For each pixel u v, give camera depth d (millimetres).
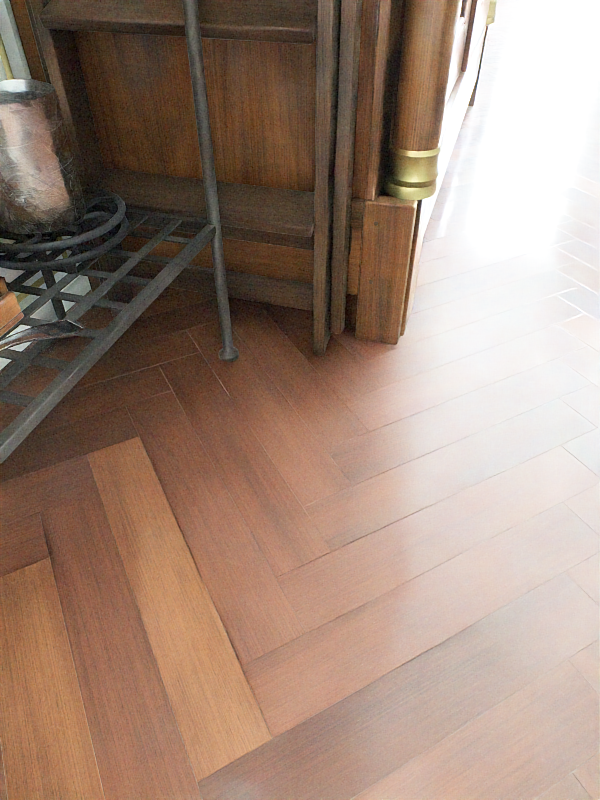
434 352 967
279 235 898
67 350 975
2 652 589
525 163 1628
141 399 881
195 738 529
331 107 707
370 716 543
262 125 818
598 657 584
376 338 983
